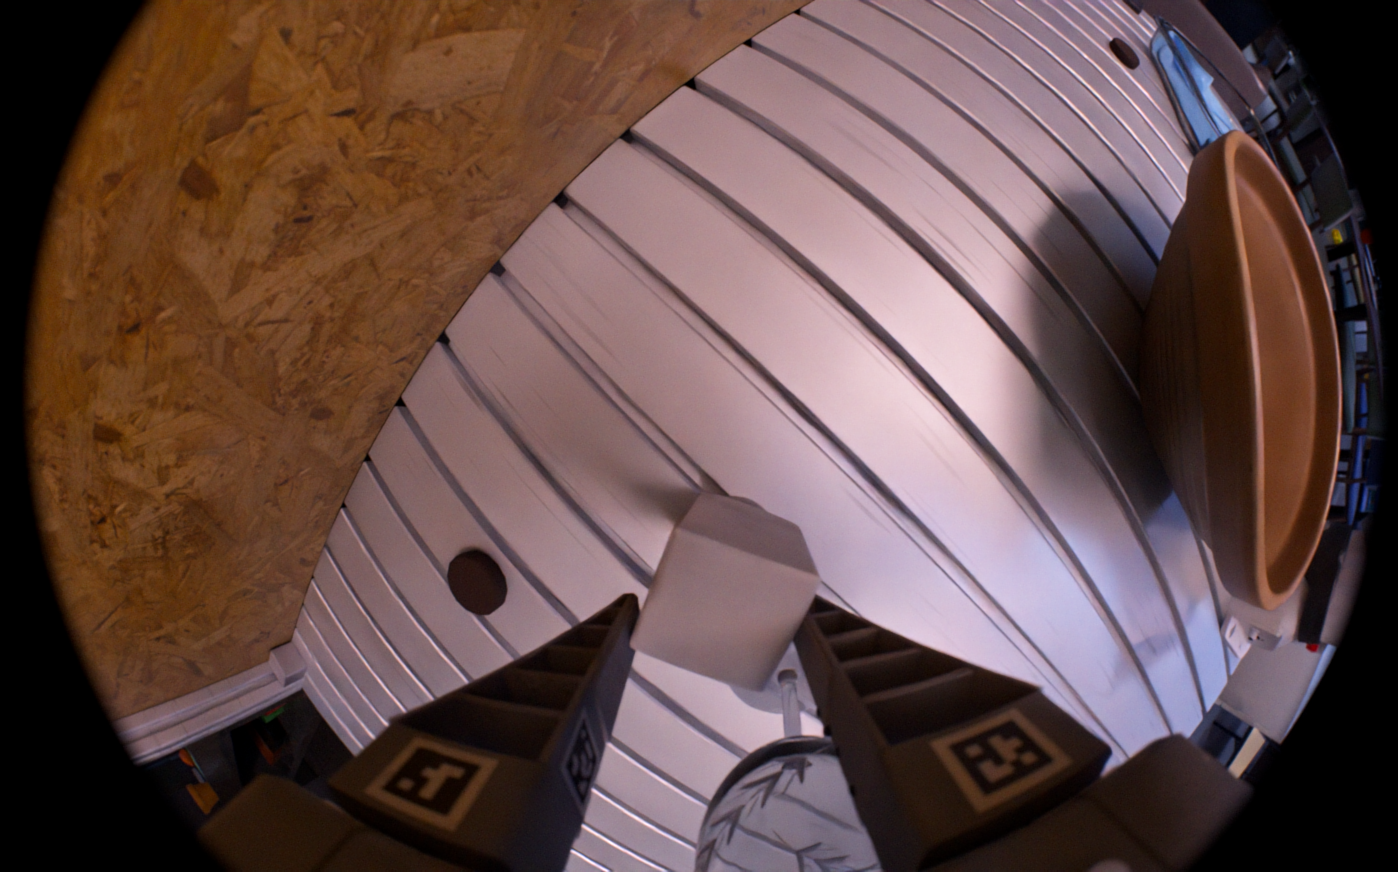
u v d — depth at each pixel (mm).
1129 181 180
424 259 177
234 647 152
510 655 213
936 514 190
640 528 207
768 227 210
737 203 213
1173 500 163
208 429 98
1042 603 176
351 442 211
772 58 227
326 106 78
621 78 184
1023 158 194
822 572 195
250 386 116
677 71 208
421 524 223
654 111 222
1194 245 86
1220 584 141
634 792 196
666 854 188
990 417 190
